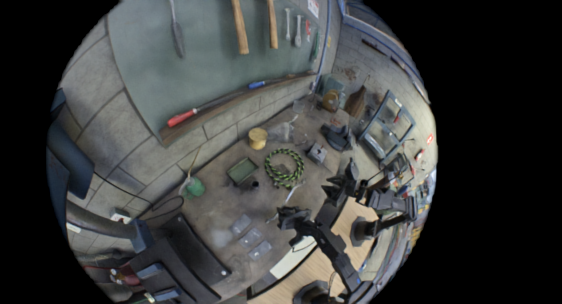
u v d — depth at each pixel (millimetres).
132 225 190
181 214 432
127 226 164
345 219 390
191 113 333
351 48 803
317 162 577
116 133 207
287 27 294
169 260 164
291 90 861
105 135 173
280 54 456
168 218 437
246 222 437
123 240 369
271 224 431
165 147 379
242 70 400
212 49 259
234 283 264
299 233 265
